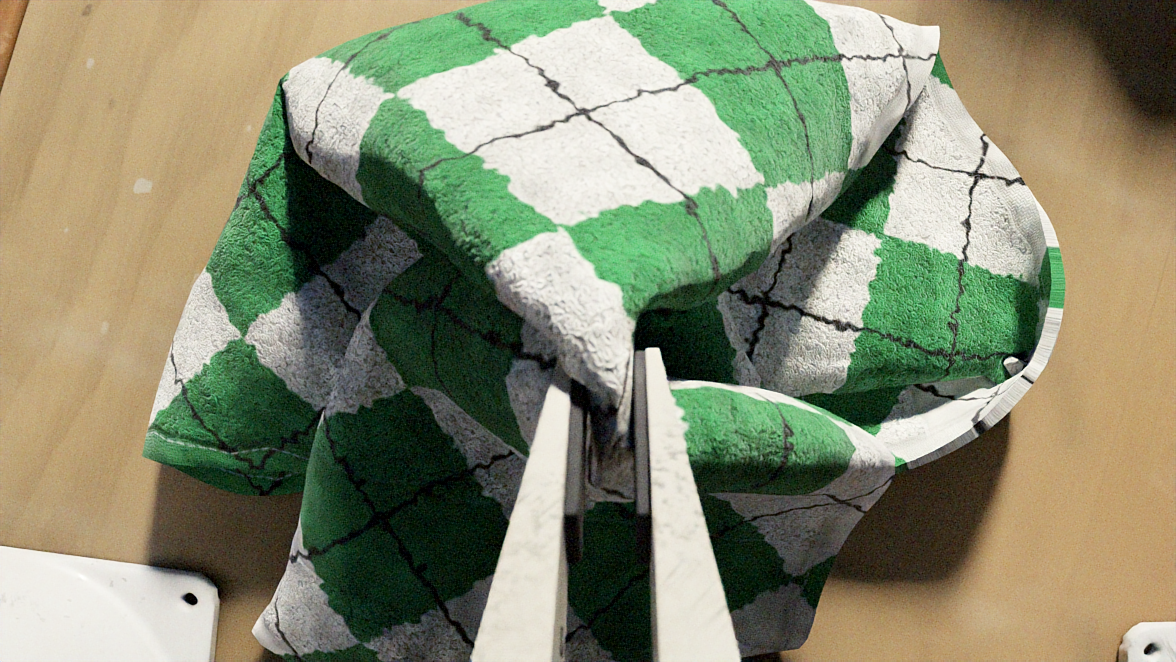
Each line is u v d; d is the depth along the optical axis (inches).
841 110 8.00
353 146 6.69
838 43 8.08
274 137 8.17
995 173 9.33
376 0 9.67
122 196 9.65
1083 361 9.90
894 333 9.08
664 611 3.58
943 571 9.91
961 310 9.23
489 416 6.54
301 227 8.32
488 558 8.46
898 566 9.90
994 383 9.54
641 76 6.74
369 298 8.48
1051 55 9.83
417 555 8.37
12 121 9.61
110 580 9.49
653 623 4.06
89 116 9.63
